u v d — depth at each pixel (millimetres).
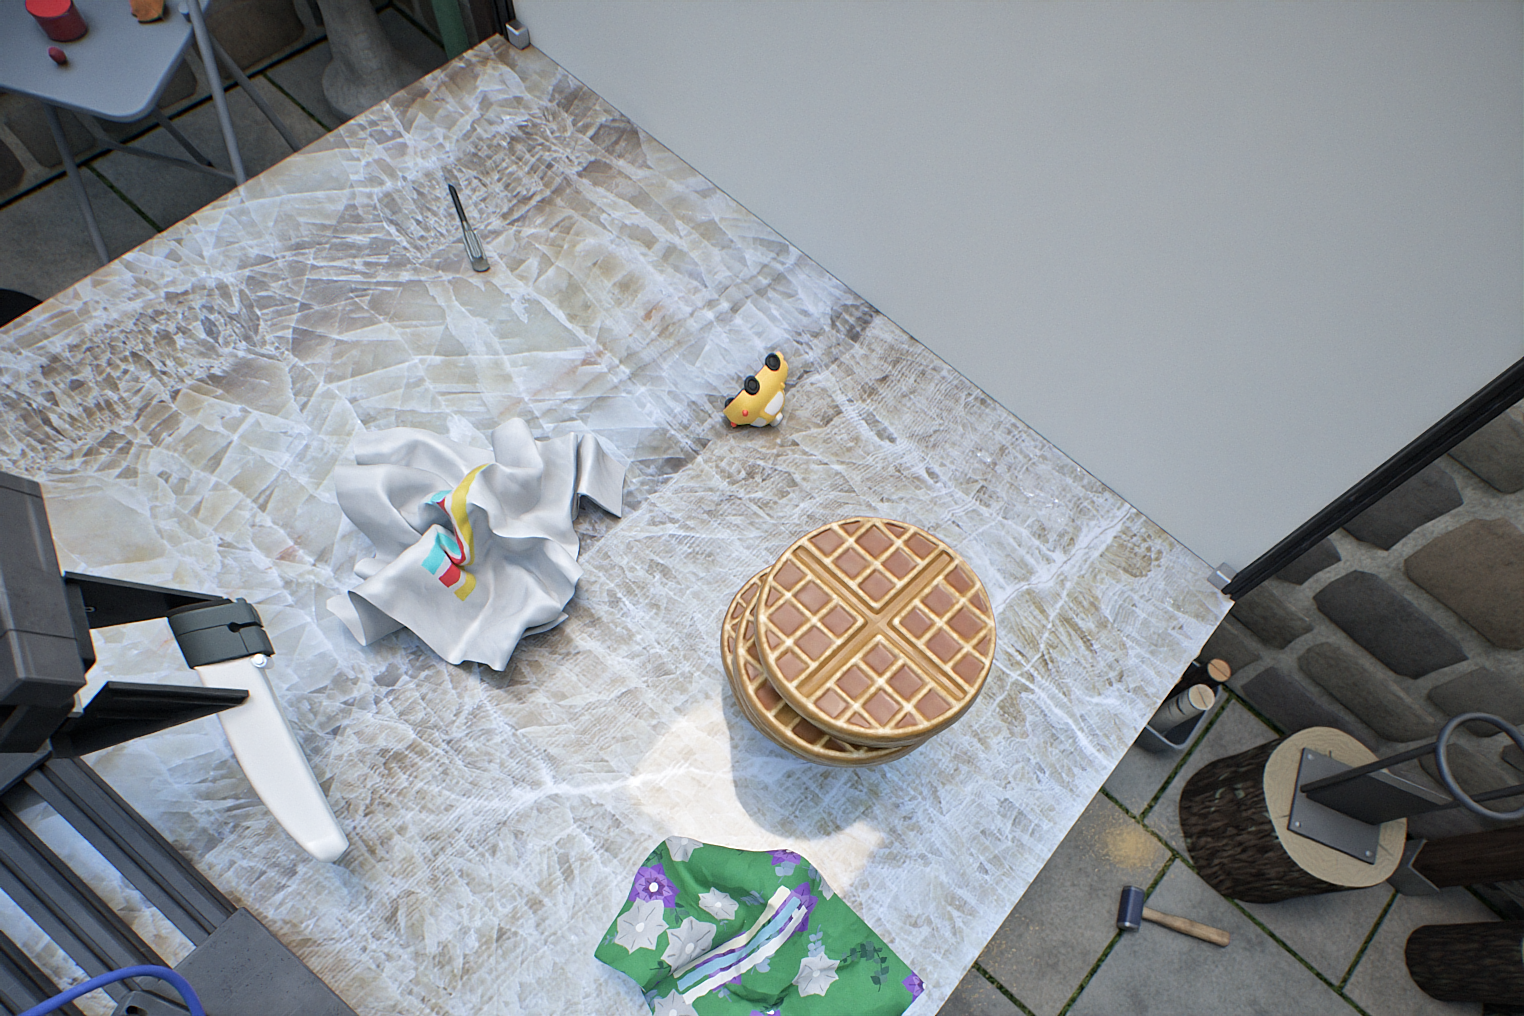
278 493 690
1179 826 1684
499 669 626
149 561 659
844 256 805
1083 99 554
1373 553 1325
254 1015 541
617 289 796
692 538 727
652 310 794
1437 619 1332
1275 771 1456
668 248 819
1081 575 767
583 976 608
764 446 765
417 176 805
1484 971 1490
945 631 502
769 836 657
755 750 677
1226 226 554
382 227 782
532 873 625
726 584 718
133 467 680
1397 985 1643
